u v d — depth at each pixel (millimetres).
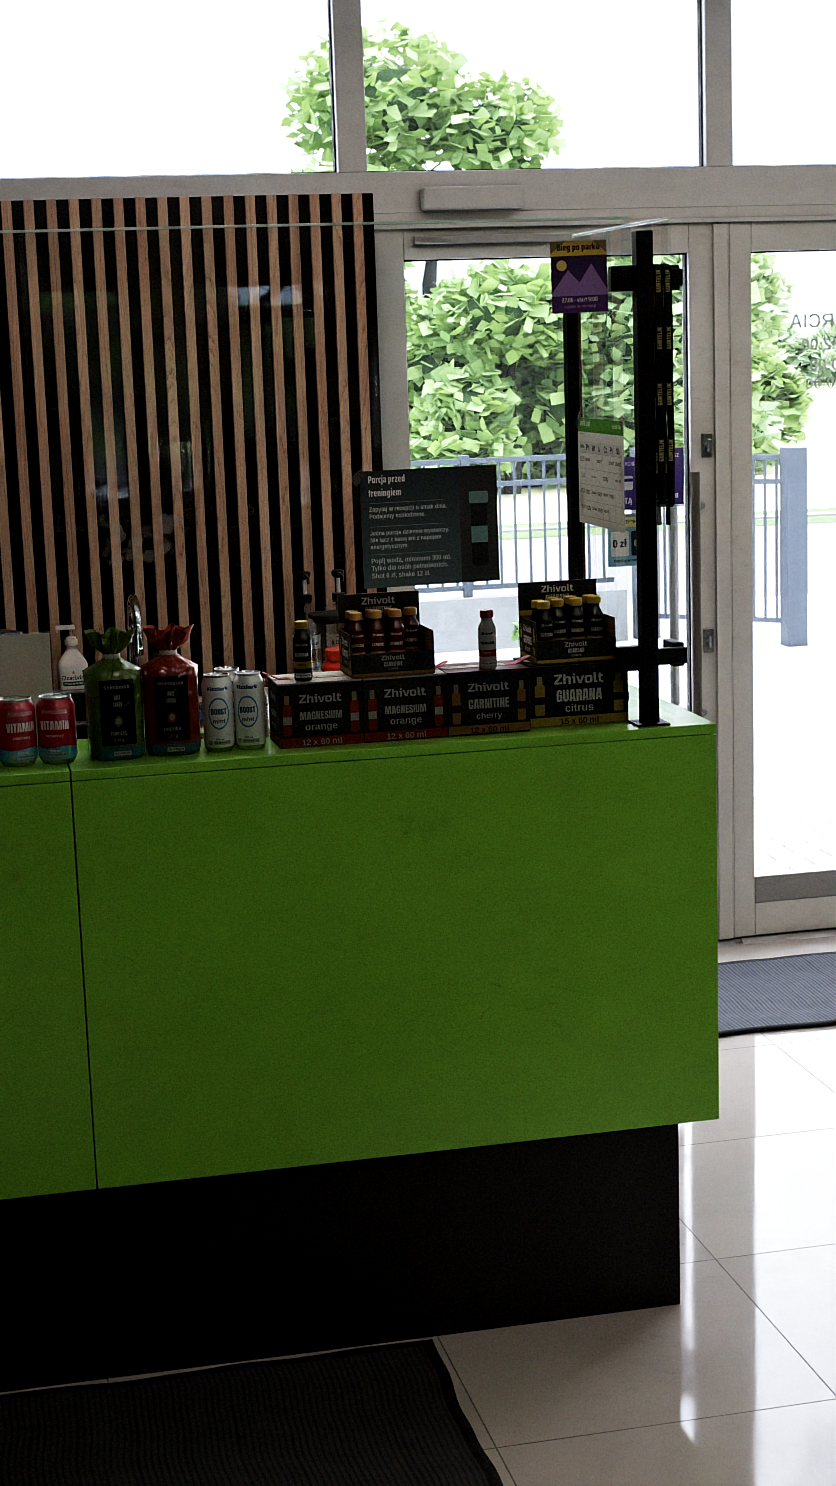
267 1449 3579
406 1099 3876
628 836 3882
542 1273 4005
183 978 3749
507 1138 3931
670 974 3945
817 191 6138
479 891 3839
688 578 6281
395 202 5888
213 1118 3804
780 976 6110
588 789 3851
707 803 3904
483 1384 3790
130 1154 3783
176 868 3714
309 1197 3881
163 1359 3874
